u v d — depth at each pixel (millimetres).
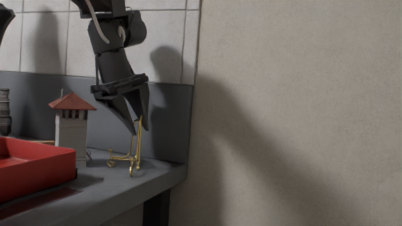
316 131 704
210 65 774
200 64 782
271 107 733
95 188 572
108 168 700
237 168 765
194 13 776
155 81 816
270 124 736
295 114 717
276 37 723
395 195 658
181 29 788
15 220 423
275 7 720
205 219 796
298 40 708
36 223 421
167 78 805
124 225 872
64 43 902
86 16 680
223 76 766
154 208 748
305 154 714
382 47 654
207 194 791
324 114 697
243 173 761
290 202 729
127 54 838
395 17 643
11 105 956
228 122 767
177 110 782
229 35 756
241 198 765
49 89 905
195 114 792
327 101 694
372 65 662
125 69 693
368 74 665
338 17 679
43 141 840
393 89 651
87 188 568
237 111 759
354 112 678
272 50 727
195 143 795
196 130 793
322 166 703
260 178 748
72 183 587
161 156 801
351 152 683
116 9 656
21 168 494
